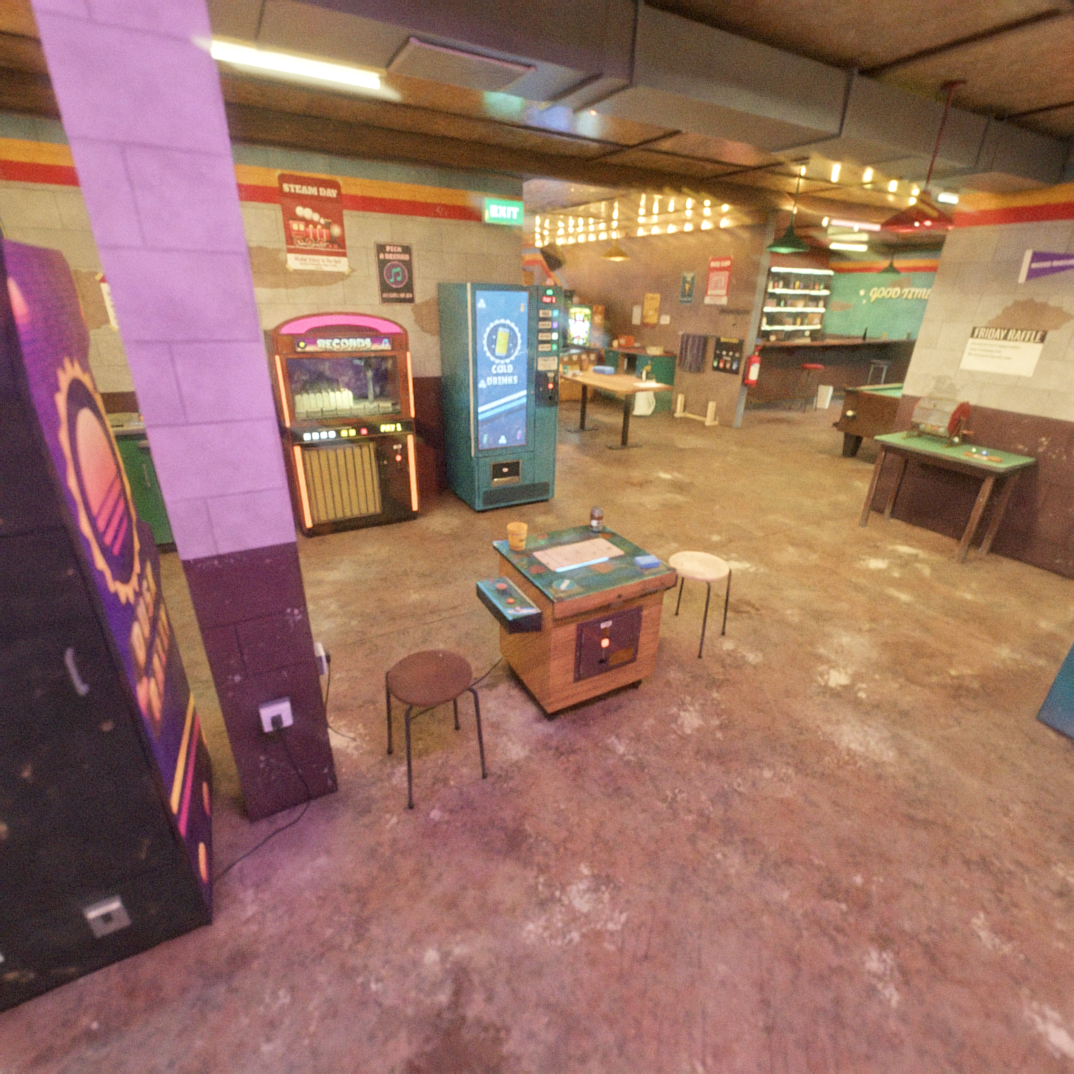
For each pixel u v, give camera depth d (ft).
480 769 7.208
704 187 16.738
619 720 8.098
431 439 16.433
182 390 4.558
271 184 12.396
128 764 4.424
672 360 28.433
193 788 5.726
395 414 13.458
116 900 4.795
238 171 12.036
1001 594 11.893
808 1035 4.699
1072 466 12.273
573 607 7.004
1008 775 7.340
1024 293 12.478
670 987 4.998
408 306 14.752
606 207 22.870
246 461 4.986
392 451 13.740
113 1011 4.729
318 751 6.497
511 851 6.168
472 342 13.452
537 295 13.849
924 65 8.213
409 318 14.876
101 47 3.651
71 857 4.476
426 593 11.312
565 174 14.567
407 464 14.053
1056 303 12.034
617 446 22.334
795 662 9.492
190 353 4.492
